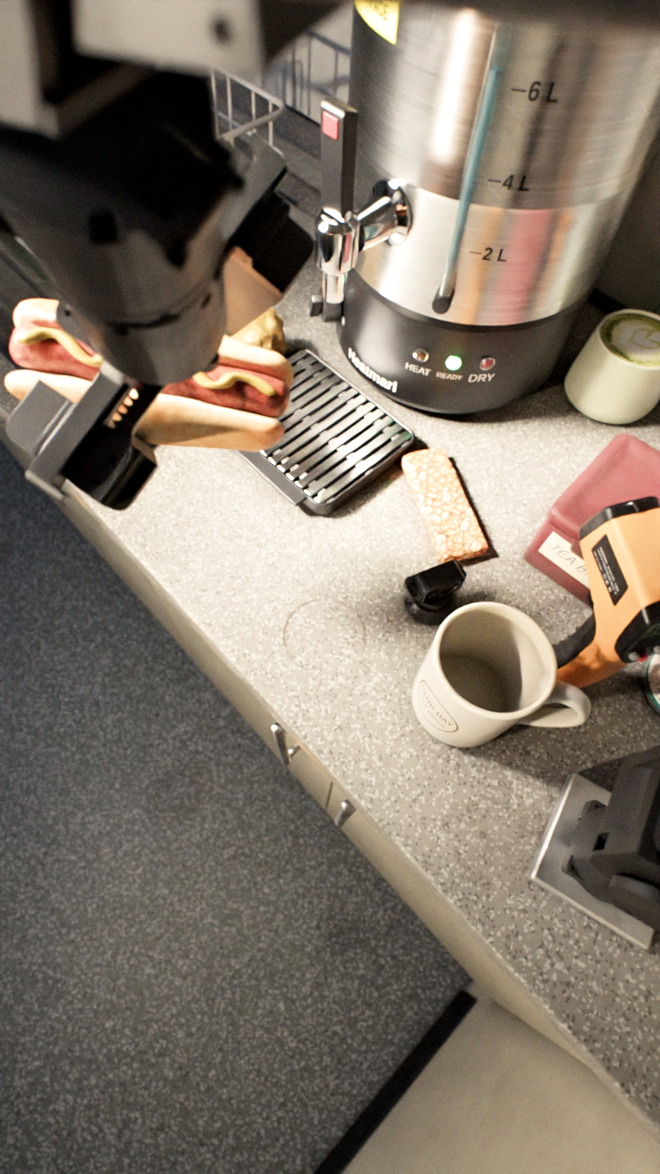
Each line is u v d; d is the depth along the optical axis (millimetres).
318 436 553
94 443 239
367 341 527
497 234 399
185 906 1178
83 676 1390
